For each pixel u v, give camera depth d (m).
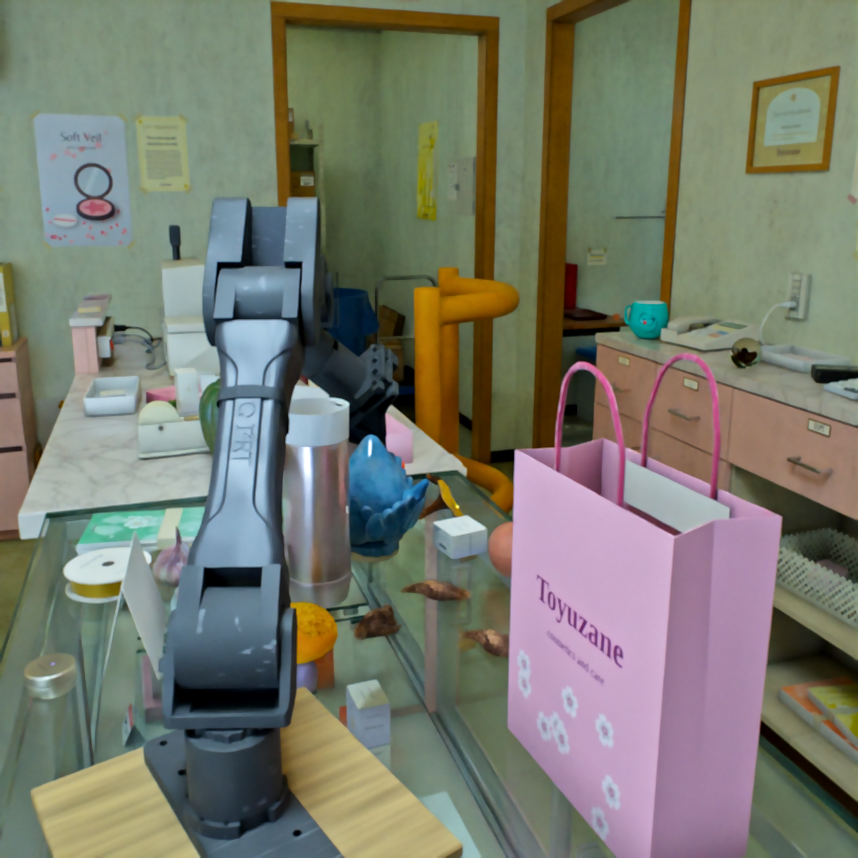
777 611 2.338
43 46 3.438
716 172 2.768
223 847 0.520
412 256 6.053
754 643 0.504
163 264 2.239
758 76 2.550
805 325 2.436
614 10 4.999
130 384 1.822
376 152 6.630
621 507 0.507
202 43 3.620
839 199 2.284
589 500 0.533
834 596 2.103
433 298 2.388
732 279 2.729
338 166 6.562
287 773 0.603
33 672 0.711
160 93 3.612
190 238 3.780
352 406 1.007
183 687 0.537
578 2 3.526
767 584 0.497
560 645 0.584
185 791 0.556
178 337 1.965
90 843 0.538
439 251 5.479
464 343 5.151
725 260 2.756
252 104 3.737
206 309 0.660
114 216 3.661
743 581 0.494
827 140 2.291
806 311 2.419
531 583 0.615
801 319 2.449
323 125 6.459
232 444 0.595
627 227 5.344
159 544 1.012
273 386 0.622
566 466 0.627
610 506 0.512
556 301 4.071
